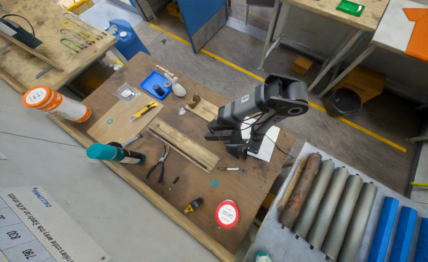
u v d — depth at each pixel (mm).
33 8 1085
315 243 508
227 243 563
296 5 1123
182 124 739
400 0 1138
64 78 862
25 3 1108
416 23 1042
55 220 283
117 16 2358
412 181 1392
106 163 617
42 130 563
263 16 2297
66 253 245
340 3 1041
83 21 1025
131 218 422
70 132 669
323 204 566
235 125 526
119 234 347
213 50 2066
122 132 727
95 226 328
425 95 1539
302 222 534
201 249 493
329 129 1628
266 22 2248
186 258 411
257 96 325
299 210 573
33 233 242
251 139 683
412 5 1115
